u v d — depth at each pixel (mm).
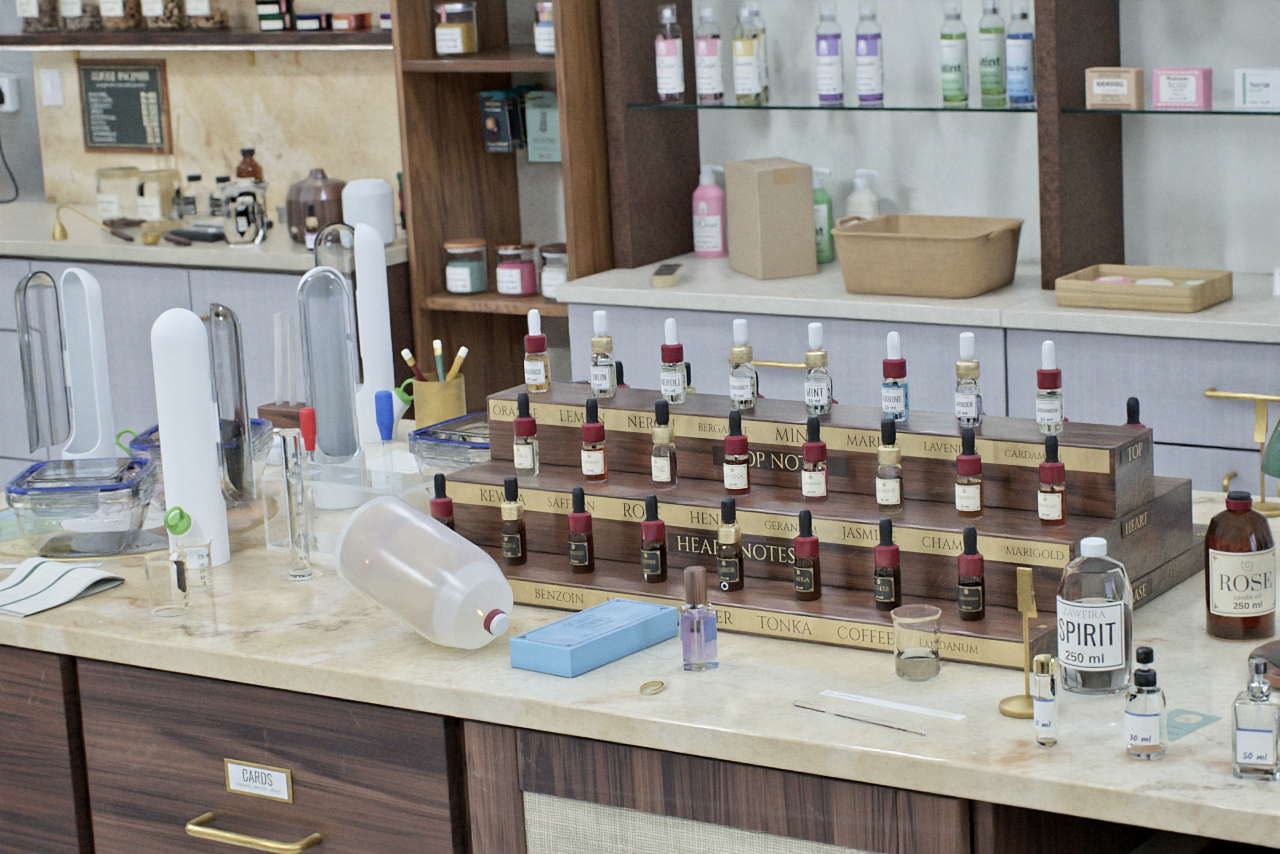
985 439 2785
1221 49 4963
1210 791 2268
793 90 5457
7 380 6146
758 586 2826
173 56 6322
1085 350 4739
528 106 5628
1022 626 2640
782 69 5461
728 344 5132
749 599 2781
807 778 2470
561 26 5306
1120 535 2735
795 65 5444
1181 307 4664
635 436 3018
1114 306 4730
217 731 2859
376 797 2757
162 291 5839
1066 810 2318
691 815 2548
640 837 2593
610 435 3036
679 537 2900
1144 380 4691
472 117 5727
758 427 2929
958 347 4871
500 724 2655
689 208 5585
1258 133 4956
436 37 5548
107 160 6497
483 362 5814
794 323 5045
